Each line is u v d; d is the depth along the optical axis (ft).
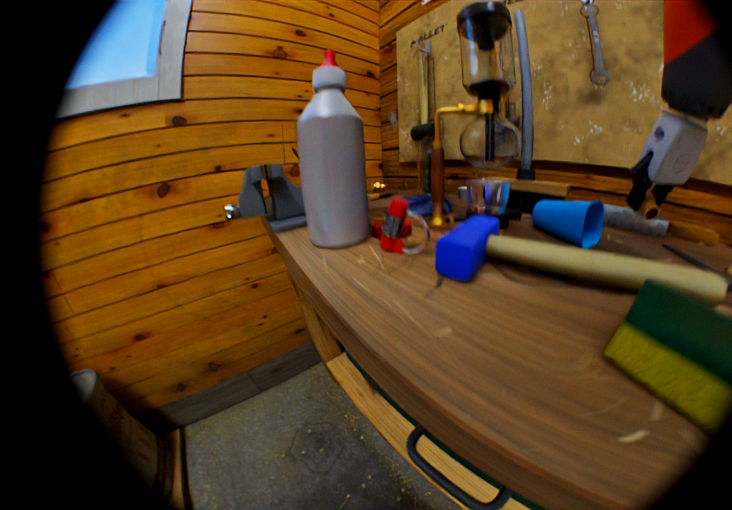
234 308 1.901
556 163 1.477
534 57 1.249
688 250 0.524
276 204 1.100
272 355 2.310
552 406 0.185
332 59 0.649
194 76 1.103
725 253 0.392
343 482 1.221
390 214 0.677
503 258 0.567
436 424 0.234
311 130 0.632
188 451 0.909
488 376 0.257
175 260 1.348
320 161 0.668
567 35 0.980
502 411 0.197
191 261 1.483
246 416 1.739
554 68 1.176
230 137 1.578
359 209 0.802
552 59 1.155
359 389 1.977
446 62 1.856
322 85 0.654
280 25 1.494
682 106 0.338
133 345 0.908
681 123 0.378
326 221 0.740
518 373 0.252
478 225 0.643
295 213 1.202
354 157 0.732
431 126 2.055
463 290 0.499
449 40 1.728
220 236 1.706
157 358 1.112
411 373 0.275
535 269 0.567
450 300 0.462
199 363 1.517
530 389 0.221
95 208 0.638
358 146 0.742
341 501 1.004
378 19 2.353
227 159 1.615
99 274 0.686
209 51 1.096
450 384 0.252
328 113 0.623
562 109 1.261
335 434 1.807
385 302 0.462
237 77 1.421
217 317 1.729
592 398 0.175
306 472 1.252
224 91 1.378
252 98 1.629
